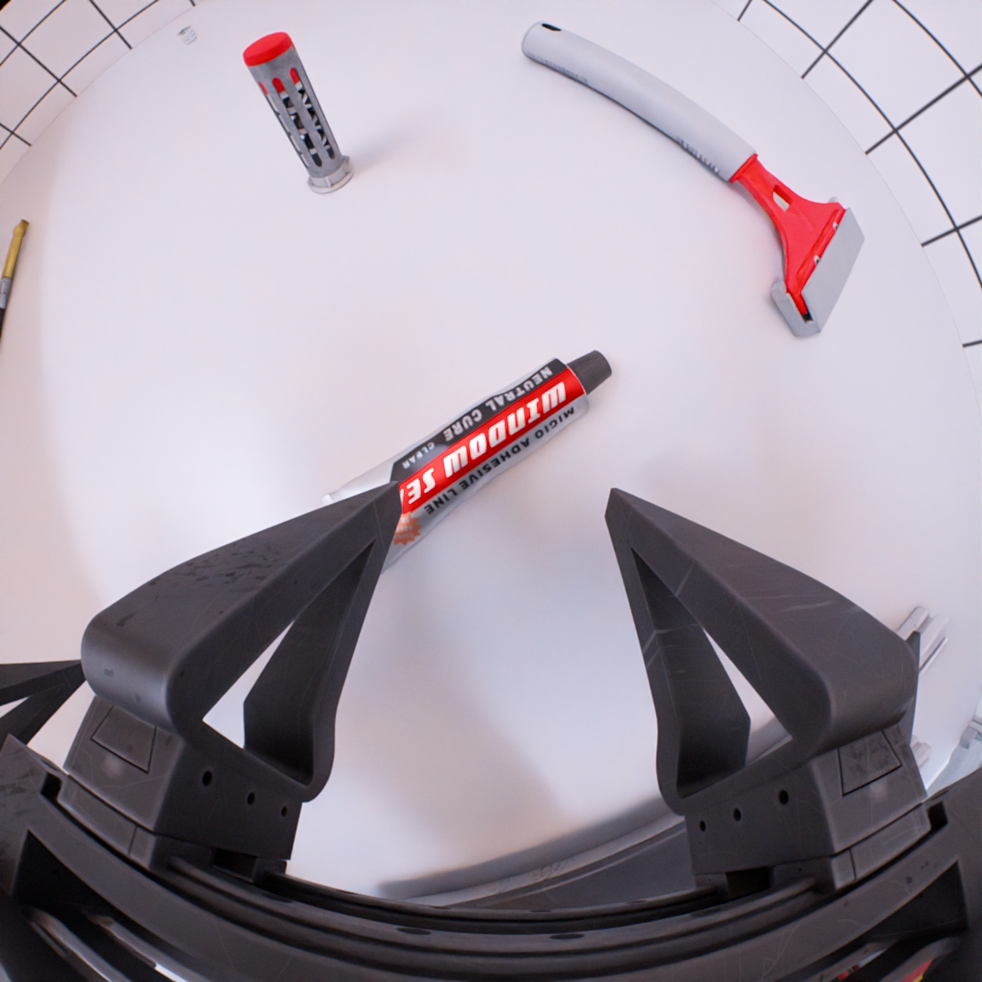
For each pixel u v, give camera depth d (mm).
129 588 142
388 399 143
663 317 145
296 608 55
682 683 65
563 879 125
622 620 152
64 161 111
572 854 161
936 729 179
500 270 141
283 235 136
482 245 140
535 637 151
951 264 130
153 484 140
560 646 152
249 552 55
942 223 117
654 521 75
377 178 136
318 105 89
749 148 115
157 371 137
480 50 130
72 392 133
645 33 131
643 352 146
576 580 150
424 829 156
